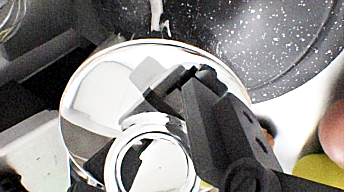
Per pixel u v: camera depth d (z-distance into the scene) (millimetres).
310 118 249
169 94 95
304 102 242
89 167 120
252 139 67
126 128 103
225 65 98
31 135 282
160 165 114
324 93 226
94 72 94
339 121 185
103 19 298
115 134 105
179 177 119
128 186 126
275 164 68
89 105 100
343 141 183
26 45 304
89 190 121
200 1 196
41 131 290
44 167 366
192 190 96
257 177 53
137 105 98
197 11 202
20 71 349
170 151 109
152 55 90
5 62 316
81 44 397
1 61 309
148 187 125
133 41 93
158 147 108
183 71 92
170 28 107
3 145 265
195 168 63
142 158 112
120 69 92
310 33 185
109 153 96
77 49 372
